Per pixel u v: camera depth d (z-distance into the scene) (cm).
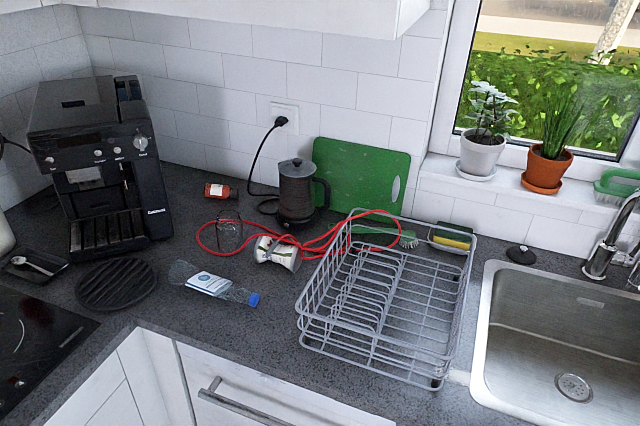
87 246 107.1
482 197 116.9
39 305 97.1
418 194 123.6
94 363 87.2
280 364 86.7
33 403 78.8
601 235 110.4
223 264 110.4
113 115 99.1
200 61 127.2
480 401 80.9
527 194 109.9
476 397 81.6
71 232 111.5
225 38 120.3
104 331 92.4
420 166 120.5
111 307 95.5
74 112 100.1
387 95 111.9
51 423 85.6
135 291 99.7
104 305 96.7
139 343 106.2
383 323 92.8
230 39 119.9
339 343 91.2
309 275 107.8
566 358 111.9
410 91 109.2
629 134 107.3
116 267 108.6
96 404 96.7
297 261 107.1
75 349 88.5
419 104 110.1
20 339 89.4
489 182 113.0
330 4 73.0
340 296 93.5
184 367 109.1
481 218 120.3
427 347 90.9
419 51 103.4
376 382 83.9
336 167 125.7
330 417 96.3
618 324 107.9
